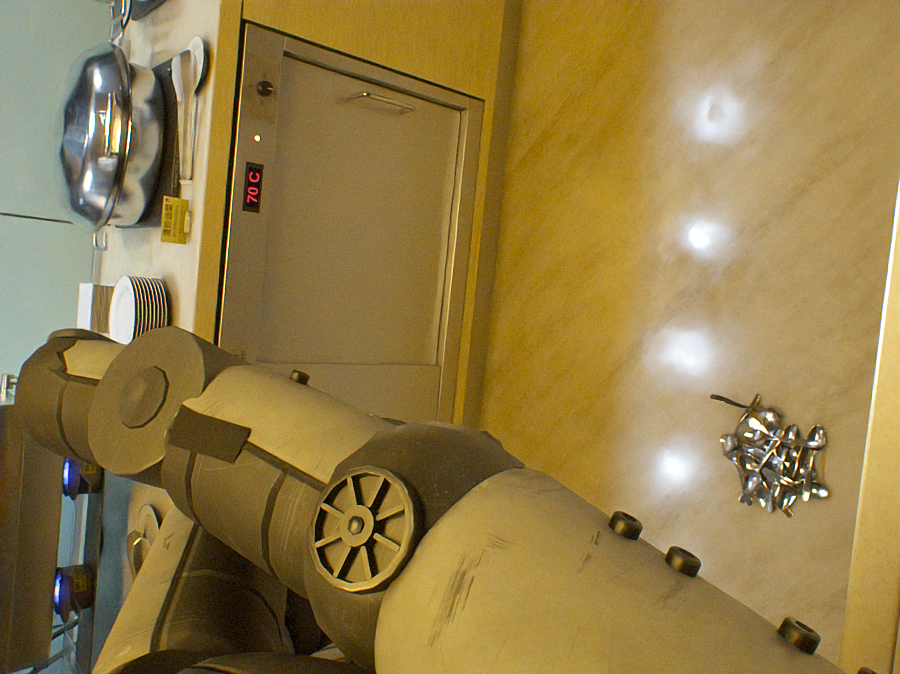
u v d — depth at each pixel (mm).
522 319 1902
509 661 78
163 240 1443
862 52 1289
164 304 1510
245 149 1471
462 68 1801
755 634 81
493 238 1977
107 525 1801
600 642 77
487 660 79
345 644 102
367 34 1619
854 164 1291
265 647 120
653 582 86
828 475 1299
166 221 1443
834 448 1294
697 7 1548
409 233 1785
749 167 1441
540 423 1836
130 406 136
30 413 154
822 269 1324
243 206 1477
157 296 1499
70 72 1573
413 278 1806
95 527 1604
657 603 82
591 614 80
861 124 1285
